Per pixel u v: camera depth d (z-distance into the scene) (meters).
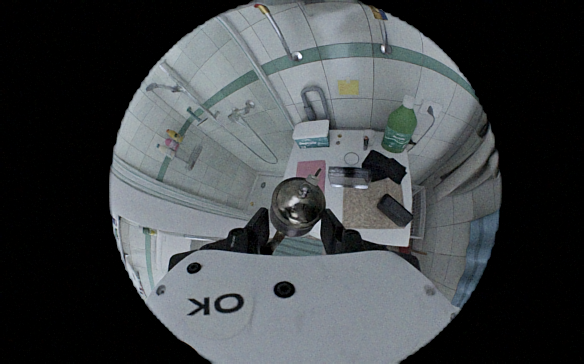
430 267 0.518
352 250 0.057
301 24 0.169
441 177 0.475
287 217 0.102
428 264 0.556
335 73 0.357
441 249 0.469
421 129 0.443
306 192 0.090
